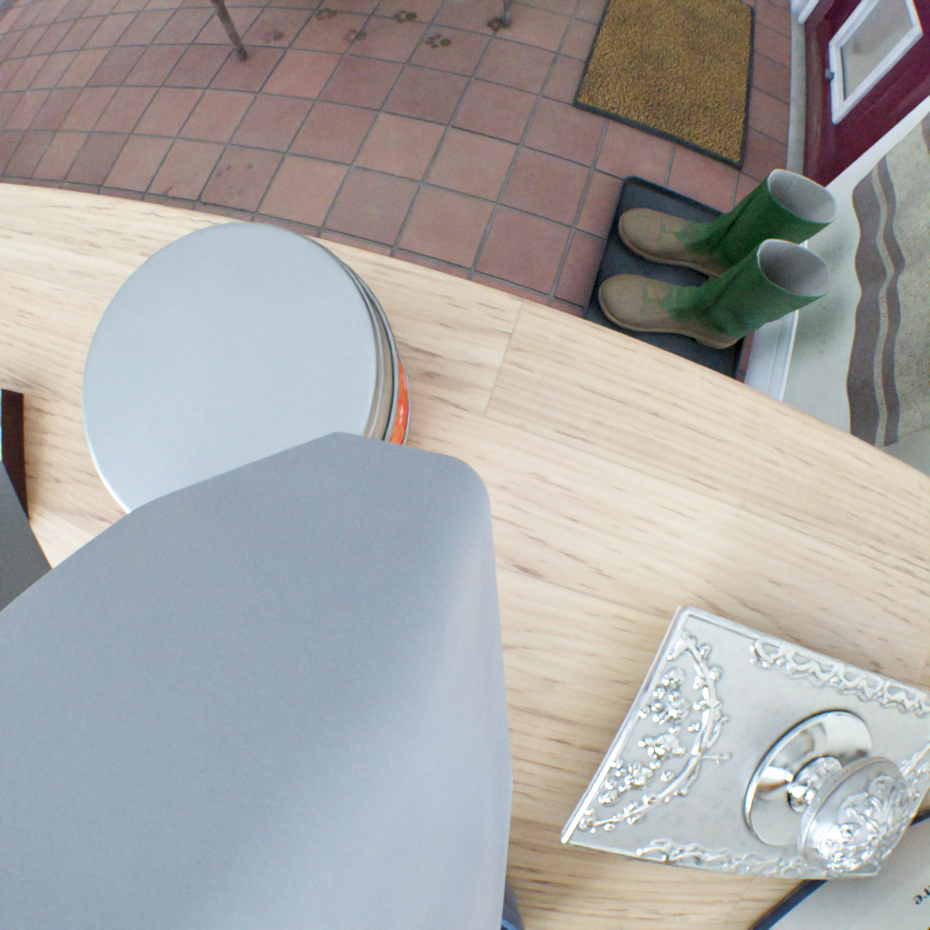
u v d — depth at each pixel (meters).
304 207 1.113
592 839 0.144
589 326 0.185
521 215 1.108
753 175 1.110
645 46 1.121
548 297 1.101
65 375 0.186
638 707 0.146
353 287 0.126
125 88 1.142
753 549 0.181
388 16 1.140
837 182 0.879
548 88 1.123
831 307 0.814
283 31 1.141
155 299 0.127
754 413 0.183
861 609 0.179
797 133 1.112
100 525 0.183
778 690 0.145
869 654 0.178
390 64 1.130
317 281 0.126
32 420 0.186
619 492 0.182
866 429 0.536
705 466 0.182
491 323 0.185
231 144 1.125
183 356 0.126
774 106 1.121
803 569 0.180
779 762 0.141
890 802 0.102
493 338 0.185
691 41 1.122
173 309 0.126
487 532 0.051
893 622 0.179
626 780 0.144
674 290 1.010
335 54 1.137
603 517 0.182
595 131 1.117
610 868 0.175
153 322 0.126
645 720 0.146
